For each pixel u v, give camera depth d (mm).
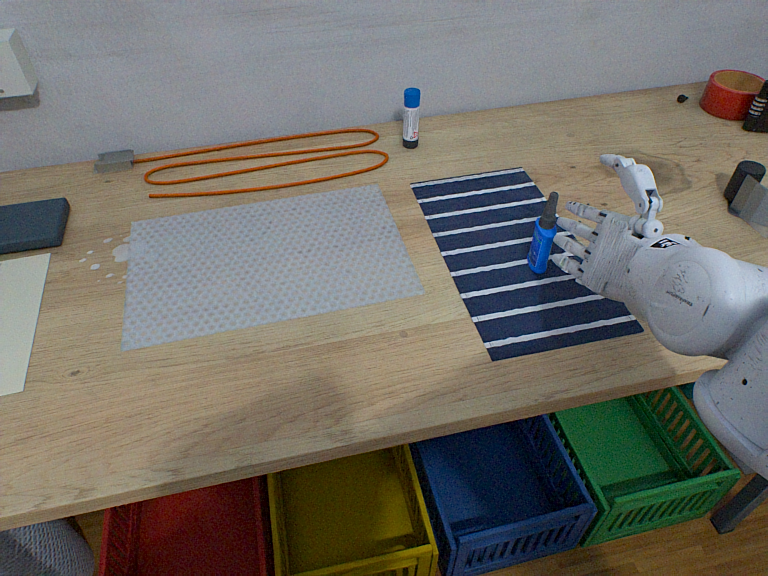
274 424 576
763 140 938
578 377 611
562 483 1219
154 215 819
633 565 1213
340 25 876
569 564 1216
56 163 927
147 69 857
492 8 911
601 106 1025
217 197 848
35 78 821
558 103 1035
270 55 884
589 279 555
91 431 573
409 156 919
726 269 374
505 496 1315
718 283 373
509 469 1362
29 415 587
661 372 614
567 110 1017
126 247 769
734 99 959
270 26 854
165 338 657
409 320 671
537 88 1031
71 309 691
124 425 577
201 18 825
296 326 667
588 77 1039
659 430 1372
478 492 1323
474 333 656
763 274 388
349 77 937
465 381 609
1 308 693
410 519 1273
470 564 1154
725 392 366
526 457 1383
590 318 669
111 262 750
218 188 864
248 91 915
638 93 1058
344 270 733
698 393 381
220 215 817
